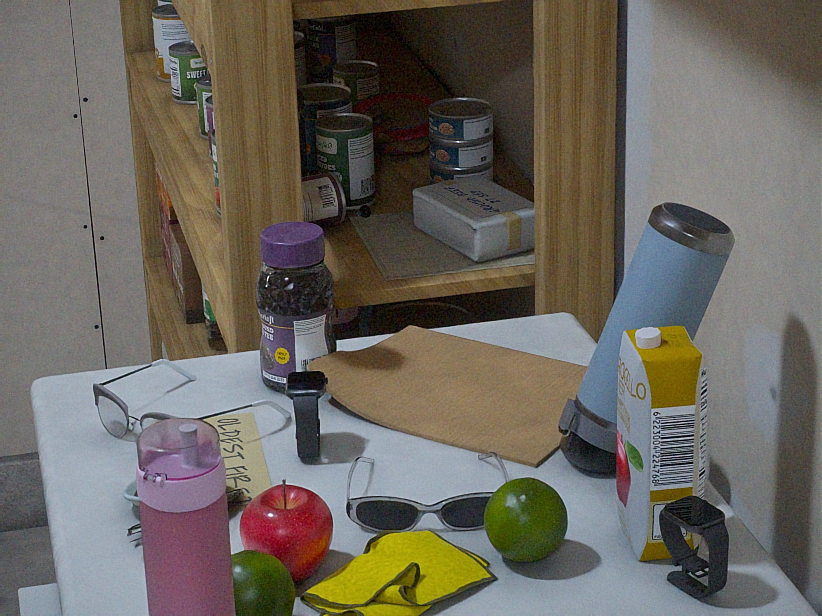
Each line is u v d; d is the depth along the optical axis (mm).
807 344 1812
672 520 1600
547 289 2297
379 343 2089
